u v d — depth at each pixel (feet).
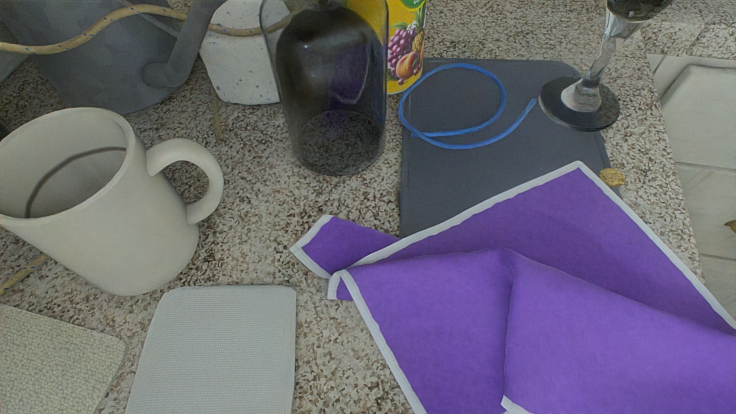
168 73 0.991
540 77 1.239
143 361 0.796
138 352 0.829
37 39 1.004
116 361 0.813
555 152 1.078
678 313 0.838
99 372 0.799
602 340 0.782
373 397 0.772
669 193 1.005
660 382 0.769
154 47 1.138
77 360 0.813
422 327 0.826
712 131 1.751
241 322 0.835
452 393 0.769
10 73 1.321
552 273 0.809
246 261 0.934
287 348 0.814
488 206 0.986
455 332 0.819
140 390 0.769
